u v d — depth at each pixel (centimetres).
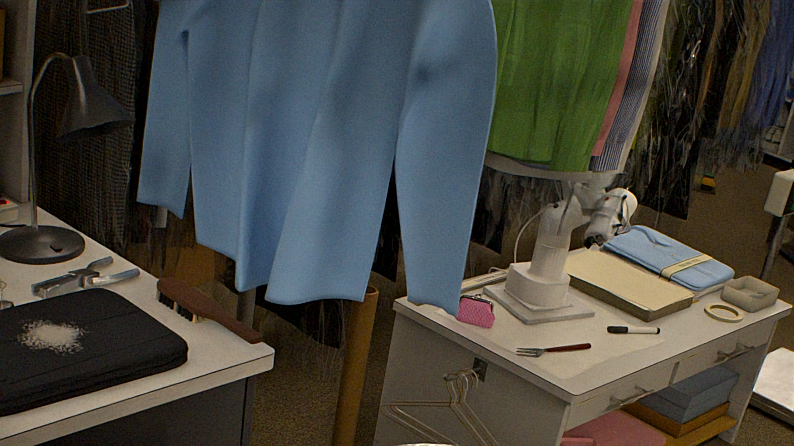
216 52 183.7
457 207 178.4
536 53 226.3
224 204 199.1
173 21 187.9
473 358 284.2
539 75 227.7
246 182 186.8
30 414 161.1
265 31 174.5
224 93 188.2
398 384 305.0
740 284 332.2
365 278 189.4
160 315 191.9
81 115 178.0
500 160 255.4
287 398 342.6
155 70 193.4
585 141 230.0
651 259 330.0
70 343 172.4
